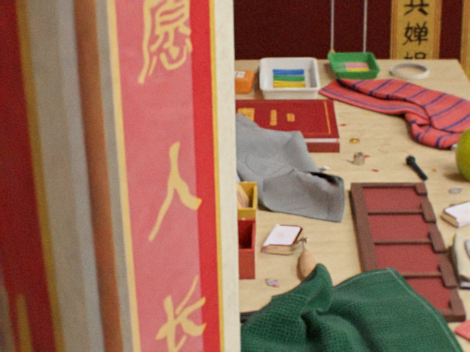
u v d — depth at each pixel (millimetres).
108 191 241
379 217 1585
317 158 1822
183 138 837
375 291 1363
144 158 797
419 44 3235
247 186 1620
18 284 258
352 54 2307
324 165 1793
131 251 810
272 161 1796
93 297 208
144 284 837
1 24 215
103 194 245
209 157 878
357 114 2018
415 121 1918
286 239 1510
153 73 781
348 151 1848
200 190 878
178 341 904
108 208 244
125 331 259
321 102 2015
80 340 218
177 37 797
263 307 1304
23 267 249
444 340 1264
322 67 2292
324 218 1597
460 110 1979
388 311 1315
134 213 802
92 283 206
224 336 975
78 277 207
